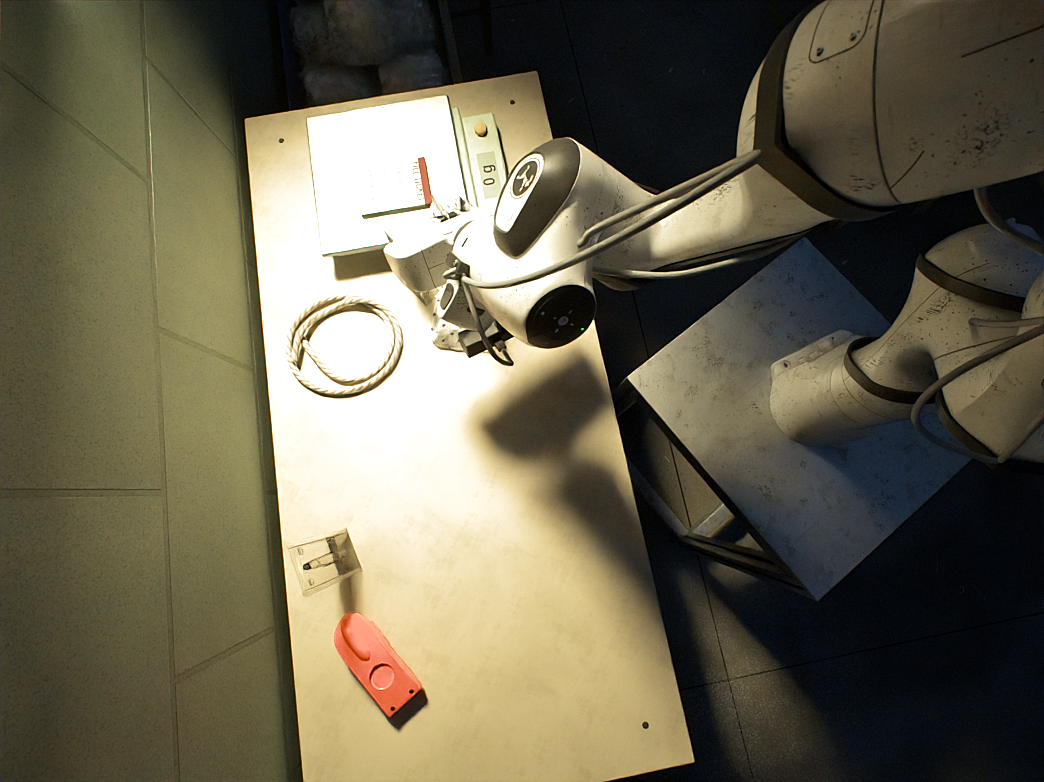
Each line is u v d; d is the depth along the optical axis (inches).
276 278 31.71
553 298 15.52
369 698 26.89
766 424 31.34
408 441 29.65
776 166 9.75
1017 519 59.40
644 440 61.26
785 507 30.32
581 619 27.69
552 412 30.00
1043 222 67.13
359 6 37.07
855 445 31.08
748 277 65.53
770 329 32.58
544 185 15.20
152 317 22.28
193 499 22.71
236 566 24.93
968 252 18.07
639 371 32.01
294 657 27.29
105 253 20.25
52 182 18.35
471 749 26.41
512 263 16.61
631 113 70.46
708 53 72.47
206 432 24.56
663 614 57.27
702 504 59.73
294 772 26.55
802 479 30.66
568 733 26.56
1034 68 6.88
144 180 23.50
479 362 30.62
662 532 59.08
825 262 33.52
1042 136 7.41
